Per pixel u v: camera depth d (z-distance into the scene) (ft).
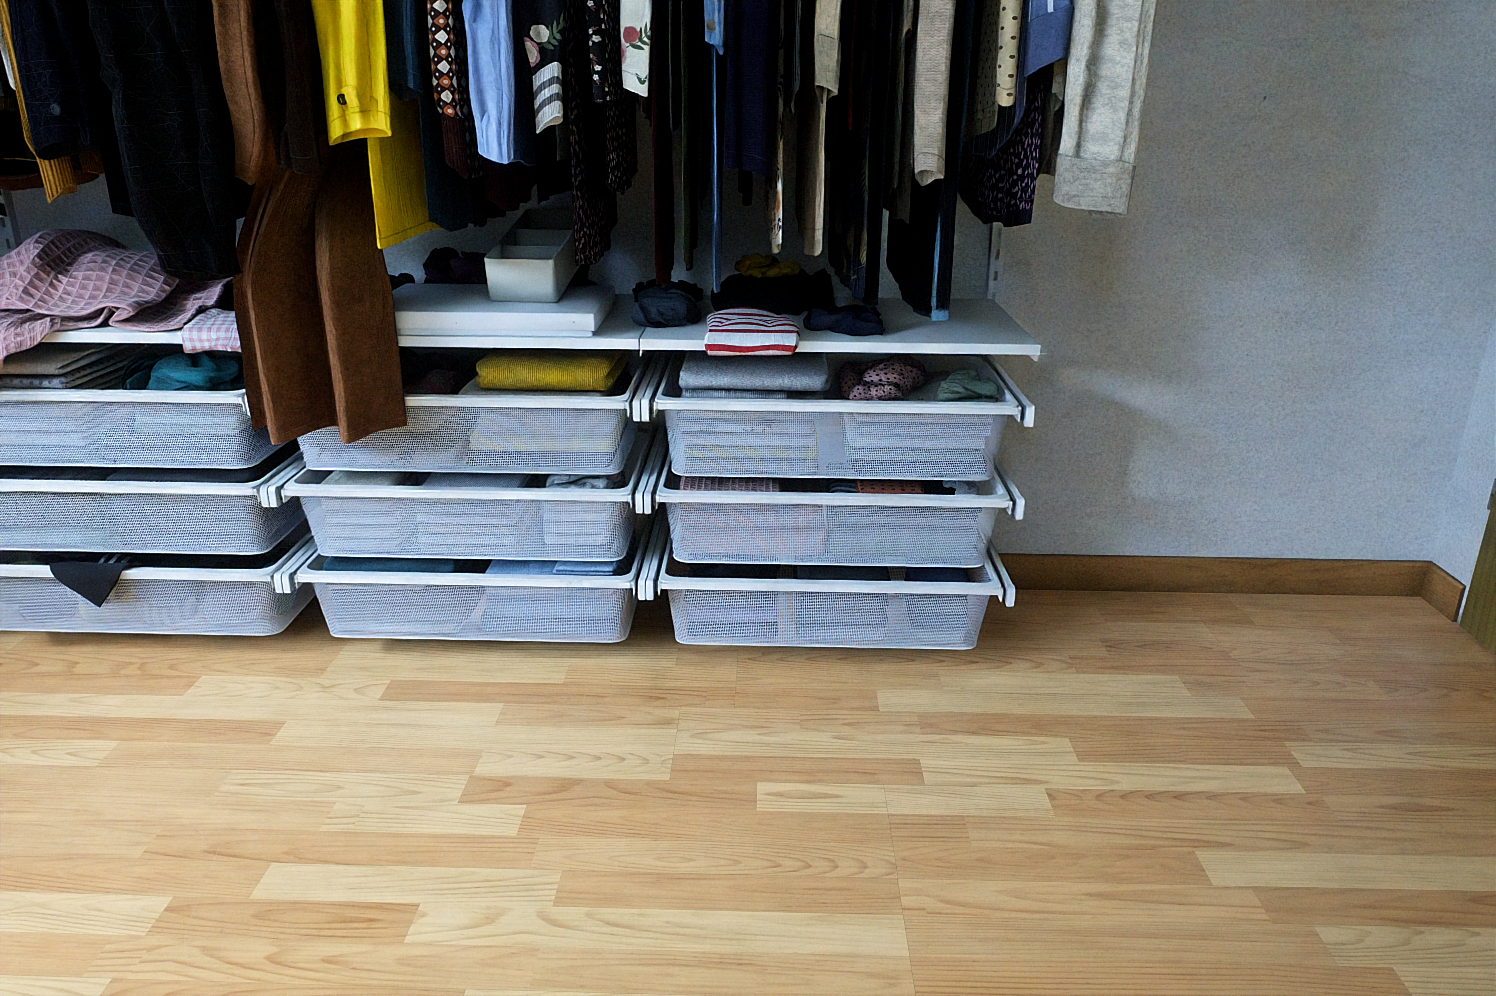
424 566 5.957
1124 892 4.459
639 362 6.482
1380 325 6.524
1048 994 3.951
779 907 4.363
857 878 4.527
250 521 5.918
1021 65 4.636
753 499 5.631
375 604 6.094
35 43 4.419
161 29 4.384
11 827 4.787
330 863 4.587
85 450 5.745
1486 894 4.458
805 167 5.329
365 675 6.054
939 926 4.270
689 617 5.987
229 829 4.790
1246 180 6.249
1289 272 6.427
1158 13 5.950
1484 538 6.437
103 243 6.023
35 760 5.264
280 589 5.871
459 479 6.054
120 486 5.694
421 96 4.657
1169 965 4.086
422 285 6.046
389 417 5.441
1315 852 4.701
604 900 4.393
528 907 4.351
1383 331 6.536
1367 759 5.362
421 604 6.099
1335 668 6.211
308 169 4.625
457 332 5.390
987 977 4.025
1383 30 5.949
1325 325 6.533
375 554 5.932
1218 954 4.140
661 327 5.585
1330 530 7.001
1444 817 4.934
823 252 6.458
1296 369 6.633
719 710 5.744
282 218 5.004
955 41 4.588
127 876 4.498
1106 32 4.371
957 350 5.321
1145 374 6.669
